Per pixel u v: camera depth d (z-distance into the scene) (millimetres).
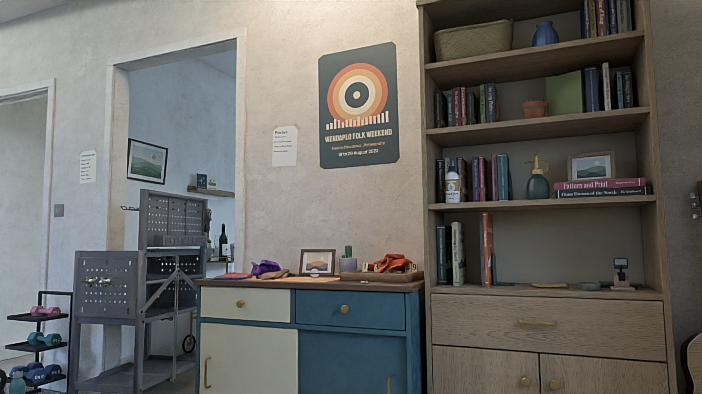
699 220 1702
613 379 1487
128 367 2931
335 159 2302
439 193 1904
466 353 1670
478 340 1657
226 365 1956
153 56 2830
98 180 2947
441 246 1854
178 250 3158
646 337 1461
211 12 2689
